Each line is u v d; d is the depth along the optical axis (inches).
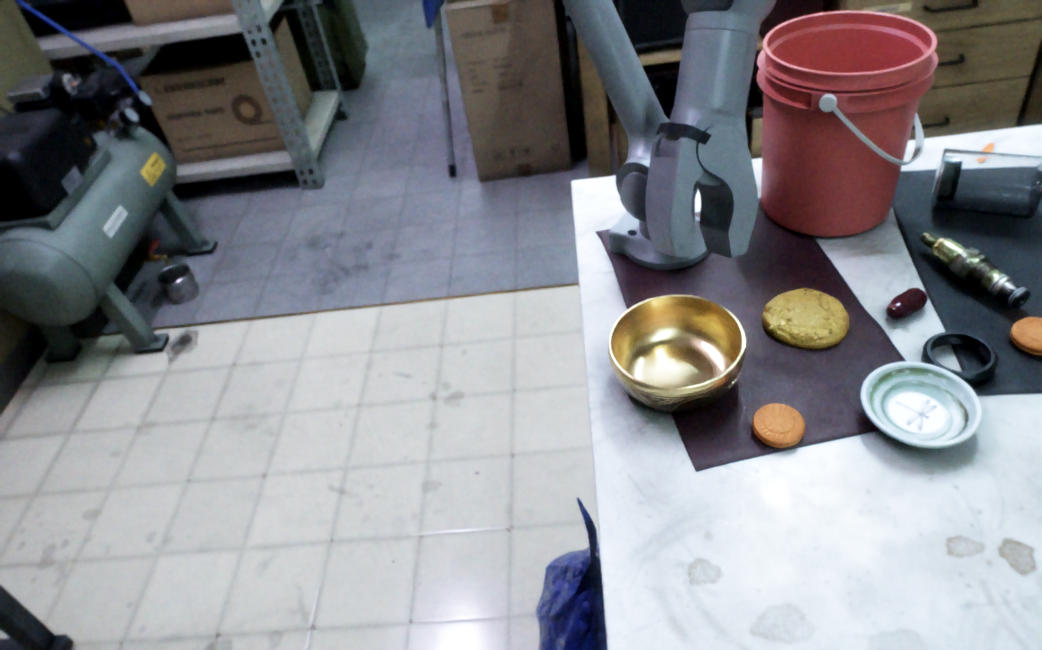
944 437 26.20
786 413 27.68
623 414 29.51
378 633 60.19
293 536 68.09
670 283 34.68
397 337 85.94
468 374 80.02
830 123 31.64
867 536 24.39
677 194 27.04
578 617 46.42
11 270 77.22
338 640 60.23
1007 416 26.97
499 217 100.77
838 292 32.76
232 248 104.35
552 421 73.69
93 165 86.61
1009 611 22.07
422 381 80.22
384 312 89.54
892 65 34.47
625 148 94.49
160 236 109.35
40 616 65.68
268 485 72.80
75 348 91.35
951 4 82.19
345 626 61.02
